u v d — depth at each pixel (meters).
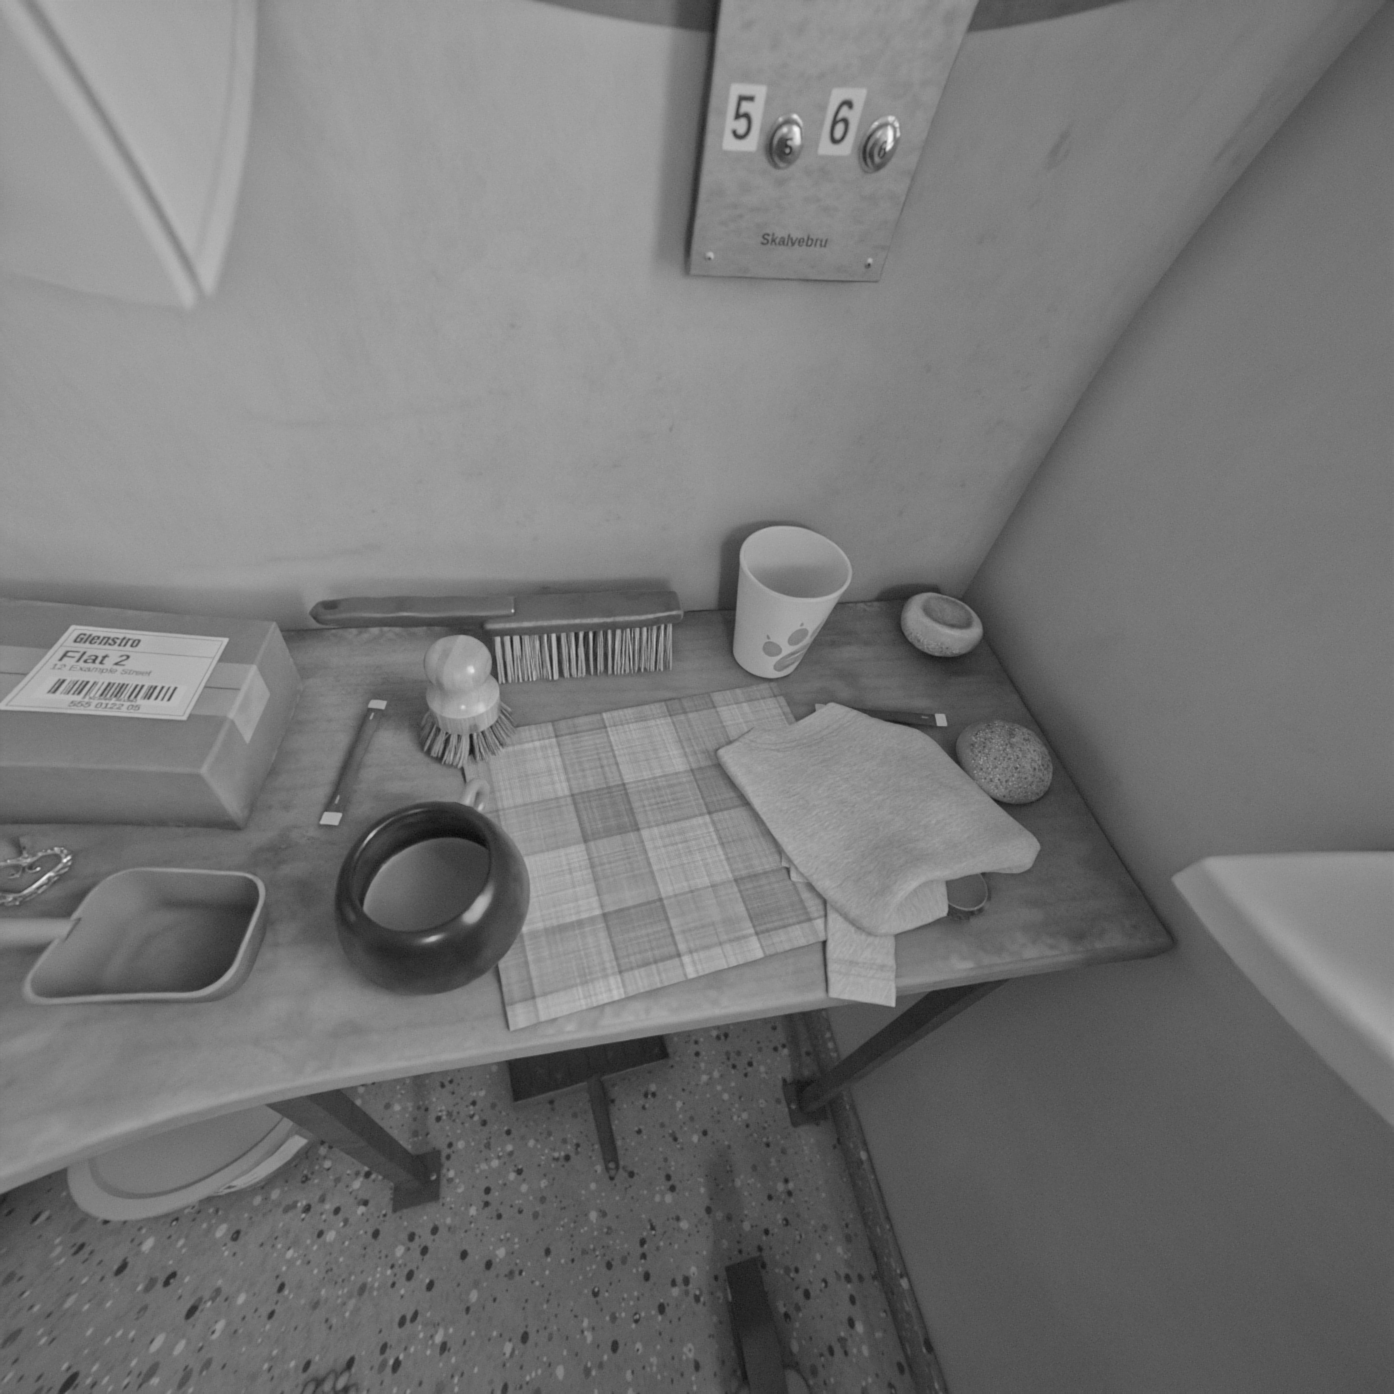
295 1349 0.963
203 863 0.485
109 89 0.187
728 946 0.484
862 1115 1.071
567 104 0.381
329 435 0.492
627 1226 1.042
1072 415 0.585
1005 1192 0.758
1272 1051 0.489
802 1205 1.080
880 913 0.486
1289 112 0.471
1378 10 0.456
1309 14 0.446
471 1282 0.994
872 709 0.631
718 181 0.397
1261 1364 0.563
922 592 0.726
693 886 0.508
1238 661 0.471
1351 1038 0.353
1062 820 0.580
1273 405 0.453
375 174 0.389
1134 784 0.552
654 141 0.397
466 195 0.401
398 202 0.399
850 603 0.714
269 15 0.356
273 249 0.407
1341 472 0.426
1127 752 0.556
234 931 0.457
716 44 0.360
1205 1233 0.563
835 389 0.532
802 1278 1.032
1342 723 0.429
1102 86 0.431
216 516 0.525
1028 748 0.574
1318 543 0.433
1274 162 0.472
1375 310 0.425
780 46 0.365
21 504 0.502
